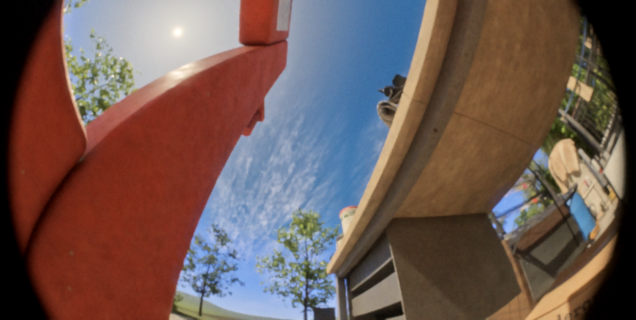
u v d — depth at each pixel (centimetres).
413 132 32.3
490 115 28.5
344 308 65.3
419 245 43.7
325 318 190.7
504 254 39.1
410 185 36.0
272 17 17.6
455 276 35.7
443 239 45.2
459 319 26.1
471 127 30.8
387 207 41.5
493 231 47.2
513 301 59.8
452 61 20.6
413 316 28.8
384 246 49.3
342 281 75.4
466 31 16.2
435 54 22.5
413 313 29.4
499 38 17.6
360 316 62.0
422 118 30.0
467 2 13.8
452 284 34.0
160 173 5.3
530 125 28.4
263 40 19.0
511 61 19.7
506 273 33.3
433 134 27.9
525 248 73.2
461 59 19.1
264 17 17.0
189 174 7.5
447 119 25.8
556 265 42.7
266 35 18.7
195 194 8.1
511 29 15.4
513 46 17.5
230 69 10.6
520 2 10.3
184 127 6.7
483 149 34.5
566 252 40.6
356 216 53.0
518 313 48.9
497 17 15.0
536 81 20.3
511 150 34.4
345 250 64.3
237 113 13.3
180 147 6.6
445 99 23.6
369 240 51.3
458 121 30.2
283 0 20.5
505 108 26.8
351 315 62.4
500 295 28.0
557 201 58.3
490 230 47.6
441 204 48.0
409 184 35.7
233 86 11.6
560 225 60.0
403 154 35.7
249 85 15.1
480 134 31.8
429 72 24.6
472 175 40.4
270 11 16.8
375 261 53.2
